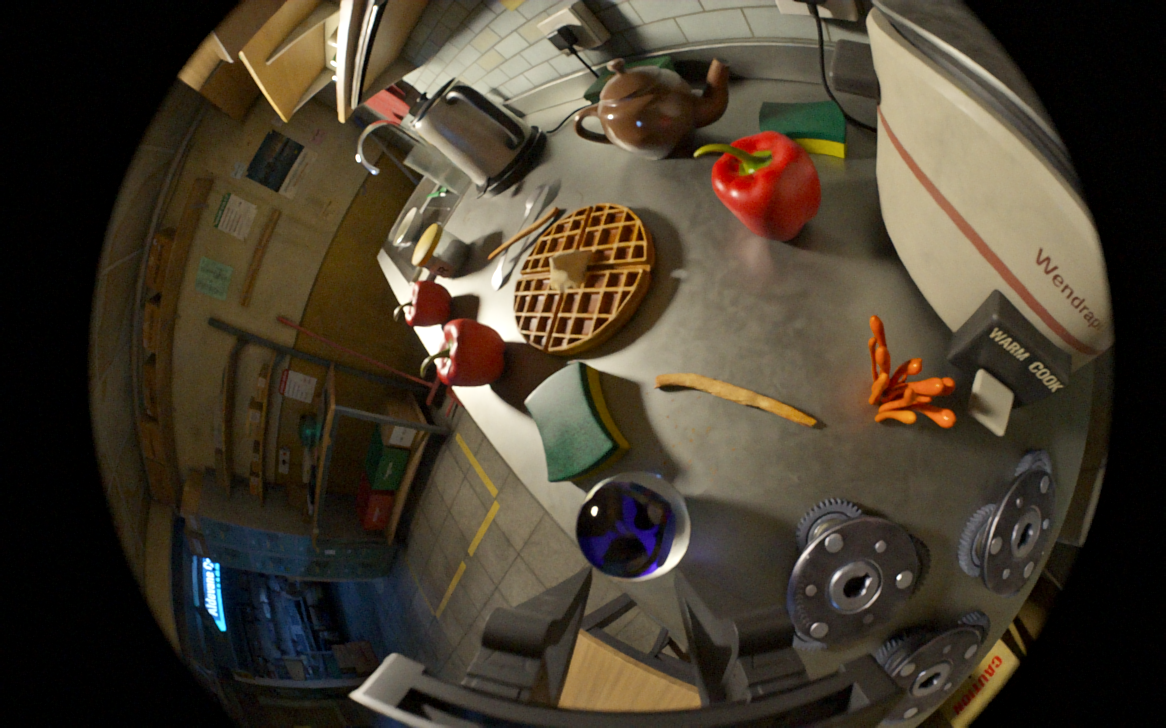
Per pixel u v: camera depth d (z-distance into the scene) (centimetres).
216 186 55.0
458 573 153.7
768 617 6.8
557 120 50.6
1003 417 6.6
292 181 95.8
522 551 132.2
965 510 9.0
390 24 21.6
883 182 12.5
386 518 188.8
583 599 11.8
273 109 60.5
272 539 112.6
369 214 141.6
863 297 17.1
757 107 25.7
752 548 17.4
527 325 33.9
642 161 33.1
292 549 129.7
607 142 33.7
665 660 72.3
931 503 11.0
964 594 6.4
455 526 164.5
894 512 12.6
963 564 7.2
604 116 26.6
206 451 90.4
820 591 12.3
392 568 205.3
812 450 17.1
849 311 17.6
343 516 182.0
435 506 181.2
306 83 43.1
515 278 39.9
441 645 148.7
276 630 216.7
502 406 34.5
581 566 113.9
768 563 16.4
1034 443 5.6
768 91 25.3
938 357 12.9
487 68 47.7
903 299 15.2
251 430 109.5
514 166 48.3
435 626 156.3
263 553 108.6
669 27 25.2
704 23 22.1
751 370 20.9
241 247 86.7
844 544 12.5
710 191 26.6
